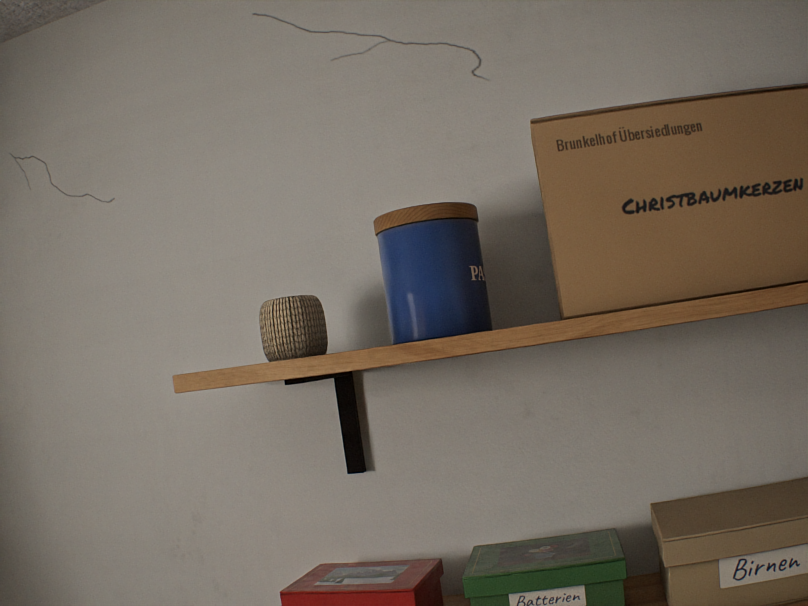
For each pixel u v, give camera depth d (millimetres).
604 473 920
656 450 907
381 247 843
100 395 1080
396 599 795
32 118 1127
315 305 878
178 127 1062
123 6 1094
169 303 1056
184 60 1064
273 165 1026
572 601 759
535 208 948
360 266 995
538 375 942
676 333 905
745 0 890
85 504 1084
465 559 955
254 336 1026
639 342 915
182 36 1067
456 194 970
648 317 711
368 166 997
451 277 807
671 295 719
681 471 899
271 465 1016
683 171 720
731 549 700
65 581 1092
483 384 957
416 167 982
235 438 1029
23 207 1124
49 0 1055
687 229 718
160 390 1057
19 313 1120
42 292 1109
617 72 928
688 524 751
